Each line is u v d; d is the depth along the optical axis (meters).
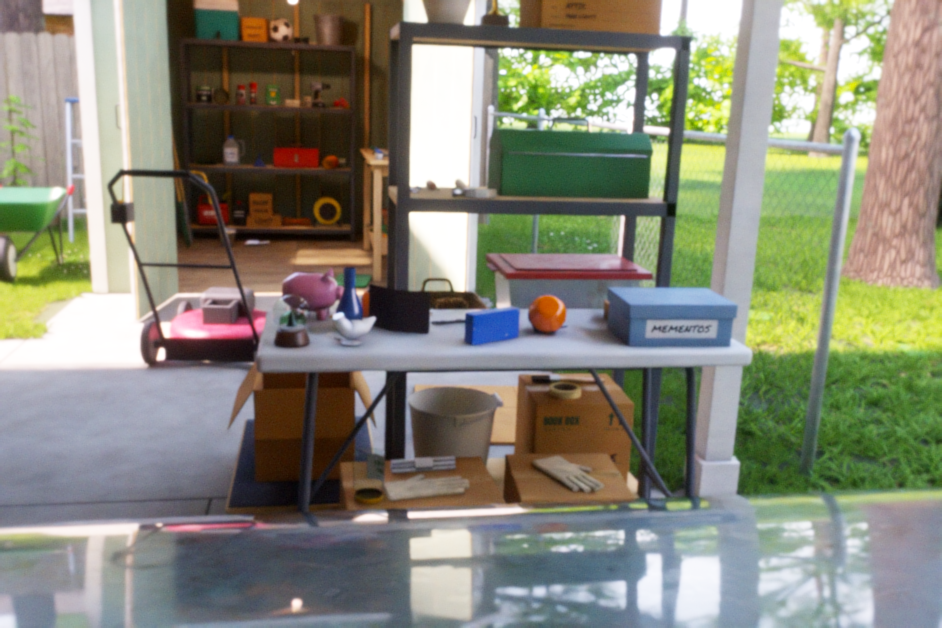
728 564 0.808
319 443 2.794
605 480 2.480
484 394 2.940
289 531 0.942
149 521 1.058
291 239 8.336
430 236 5.727
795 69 30.022
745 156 2.841
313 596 0.722
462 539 0.891
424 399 2.948
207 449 3.388
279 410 2.709
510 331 2.244
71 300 5.661
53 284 5.958
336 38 7.939
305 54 8.336
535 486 2.424
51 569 0.794
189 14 8.089
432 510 1.099
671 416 3.841
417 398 2.920
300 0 8.214
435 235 5.680
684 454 3.452
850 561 0.817
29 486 3.020
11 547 0.877
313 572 0.785
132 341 4.795
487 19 2.576
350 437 2.355
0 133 8.655
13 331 4.815
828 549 0.855
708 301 2.255
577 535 0.906
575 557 0.830
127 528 0.970
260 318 4.687
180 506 2.916
